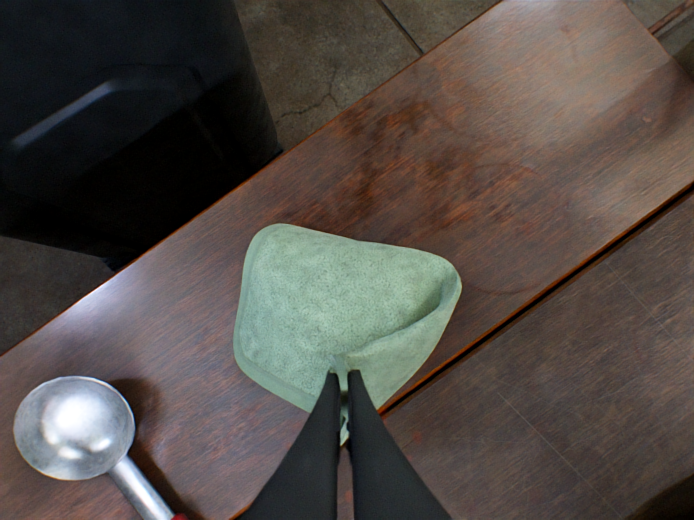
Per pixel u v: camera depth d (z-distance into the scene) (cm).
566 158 32.9
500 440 31.1
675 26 120.0
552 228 32.4
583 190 32.6
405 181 33.3
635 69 33.3
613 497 30.4
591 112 33.1
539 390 31.3
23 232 77.3
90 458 31.6
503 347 31.7
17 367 33.3
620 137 32.8
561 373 31.4
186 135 78.7
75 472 30.8
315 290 21.2
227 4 62.8
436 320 20.7
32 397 29.4
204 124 80.6
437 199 33.0
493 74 33.8
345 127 33.9
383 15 124.0
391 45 123.1
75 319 33.4
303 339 21.0
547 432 31.0
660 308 31.5
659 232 32.0
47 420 31.2
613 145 32.8
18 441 29.5
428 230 32.8
